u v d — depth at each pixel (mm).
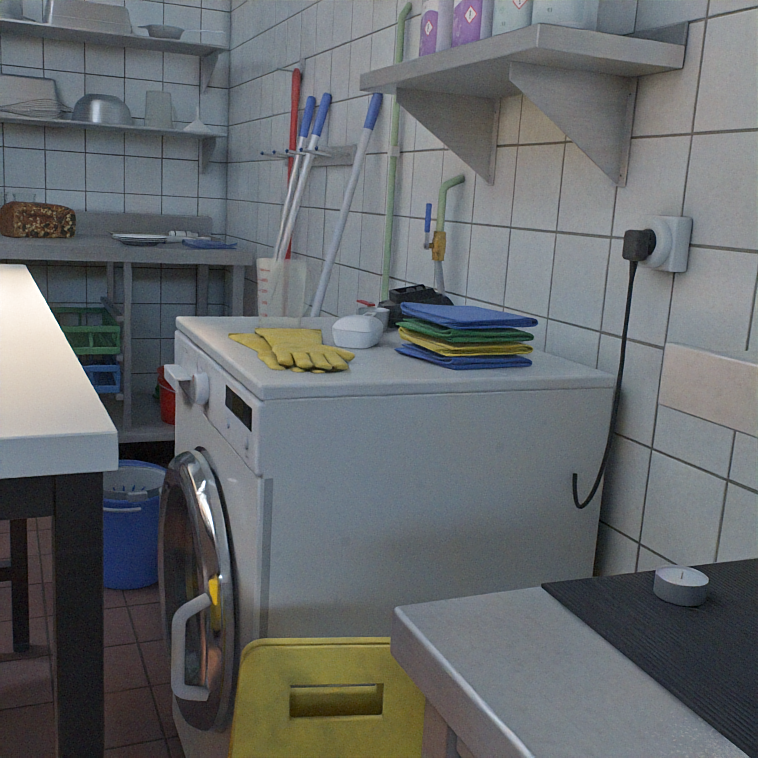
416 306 1371
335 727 933
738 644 595
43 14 3303
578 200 1438
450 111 1631
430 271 1944
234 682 1313
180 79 3540
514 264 1623
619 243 1344
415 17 1983
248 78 3330
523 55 1175
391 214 2086
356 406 1155
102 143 3477
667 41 1227
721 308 1156
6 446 636
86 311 3458
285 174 2924
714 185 1162
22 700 1853
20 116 3074
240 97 3448
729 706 518
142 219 3581
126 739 1744
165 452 3643
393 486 1202
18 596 2011
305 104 2714
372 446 1177
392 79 1526
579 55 1150
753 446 1112
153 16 3452
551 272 1515
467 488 1250
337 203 2475
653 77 1266
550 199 1511
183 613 1213
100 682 714
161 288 3686
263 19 3125
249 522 1170
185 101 3565
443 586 1269
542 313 1542
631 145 1313
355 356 1331
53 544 690
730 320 1142
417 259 2004
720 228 1154
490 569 1296
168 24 3480
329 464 1157
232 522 1260
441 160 1883
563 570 1350
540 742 479
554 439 1291
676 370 580
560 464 1305
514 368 1311
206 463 1372
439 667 562
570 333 1467
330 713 1001
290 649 932
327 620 1206
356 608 1220
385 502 1203
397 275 2108
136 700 1878
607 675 552
